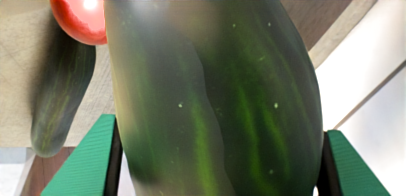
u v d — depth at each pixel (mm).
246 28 89
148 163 106
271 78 93
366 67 394
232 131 94
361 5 382
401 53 367
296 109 100
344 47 415
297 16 436
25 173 803
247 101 92
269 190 103
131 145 108
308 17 424
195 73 88
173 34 86
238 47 88
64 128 596
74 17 426
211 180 100
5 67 558
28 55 550
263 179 101
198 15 85
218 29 86
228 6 86
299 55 100
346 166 130
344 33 404
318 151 112
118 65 95
